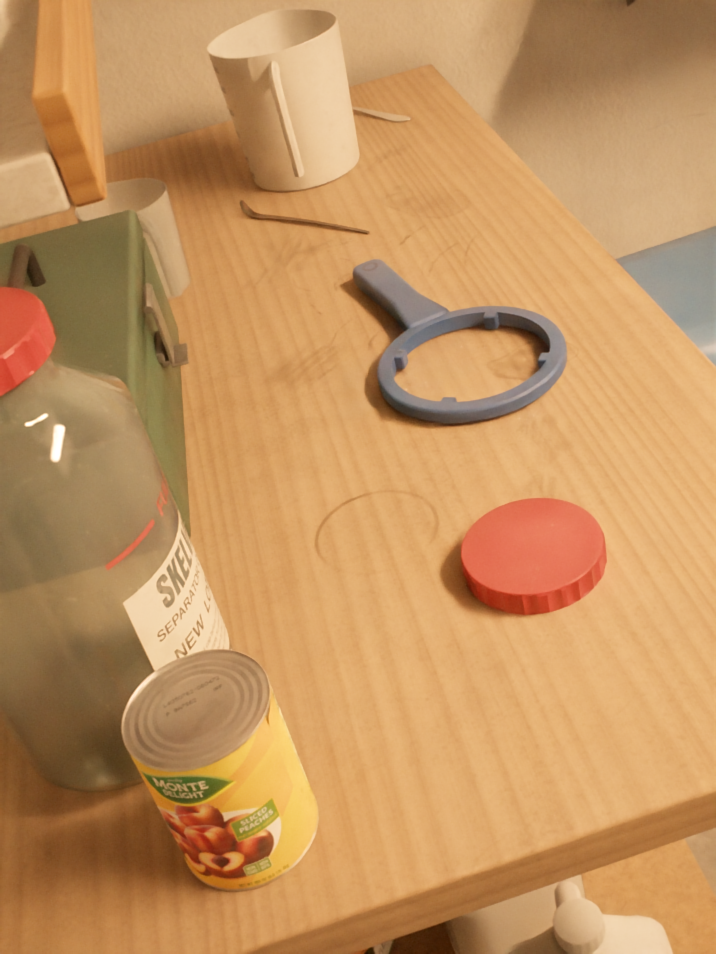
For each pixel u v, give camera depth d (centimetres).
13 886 63.1
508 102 166.5
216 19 150.8
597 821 59.2
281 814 58.6
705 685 64.8
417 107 145.3
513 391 88.6
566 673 67.4
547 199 117.4
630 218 181.7
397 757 65.0
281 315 108.9
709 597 70.0
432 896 58.6
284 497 86.2
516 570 72.5
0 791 68.7
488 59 162.3
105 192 37.2
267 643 74.3
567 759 62.6
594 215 179.9
